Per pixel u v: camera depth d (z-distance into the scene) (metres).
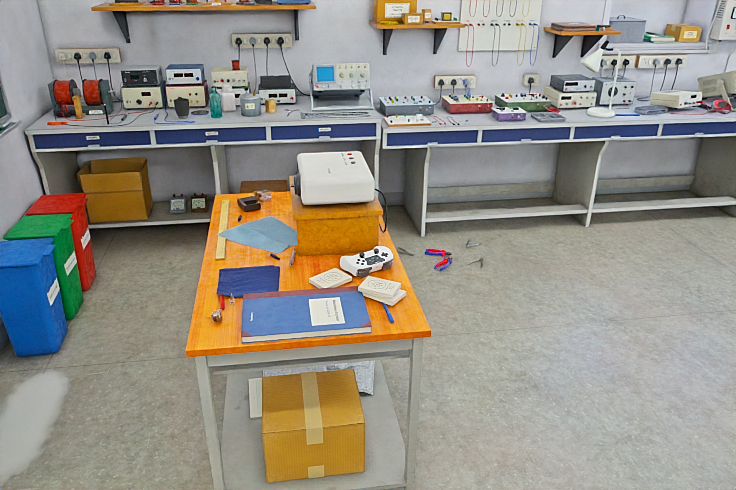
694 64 4.186
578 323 2.959
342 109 3.489
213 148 3.301
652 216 4.160
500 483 2.067
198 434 2.264
